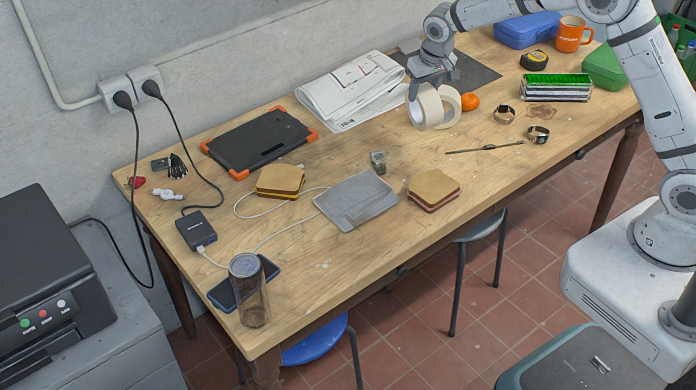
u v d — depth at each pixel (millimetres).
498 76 1885
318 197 1489
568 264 1218
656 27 1025
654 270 1190
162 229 1447
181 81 1604
